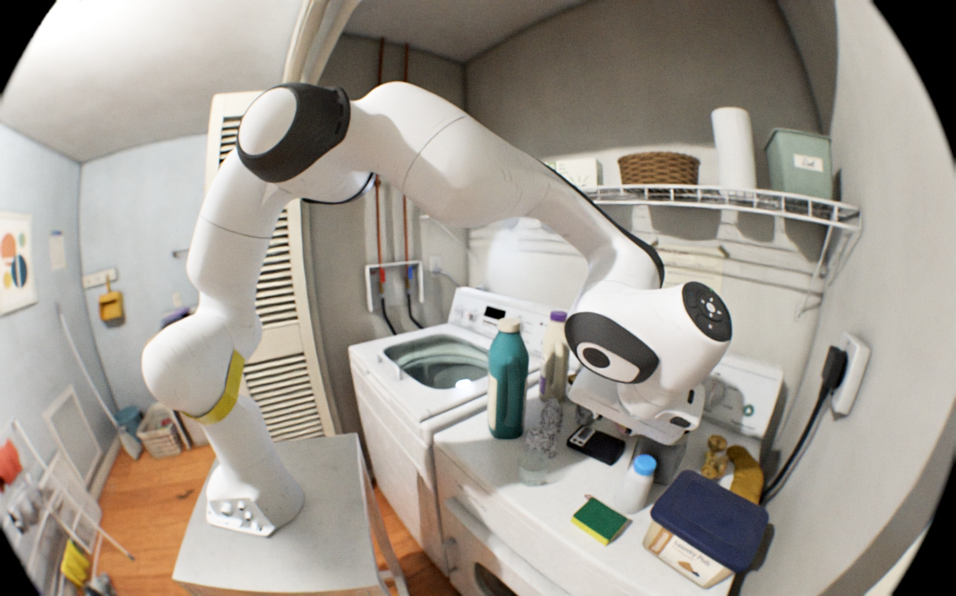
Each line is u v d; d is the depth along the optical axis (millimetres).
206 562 230
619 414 389
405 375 933
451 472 613
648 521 352
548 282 1233
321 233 1134
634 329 246
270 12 584
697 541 214
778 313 519
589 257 353
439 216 275
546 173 283
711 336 193
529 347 1094
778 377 437
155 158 1211
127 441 1031
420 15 853
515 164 252
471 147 231
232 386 316
